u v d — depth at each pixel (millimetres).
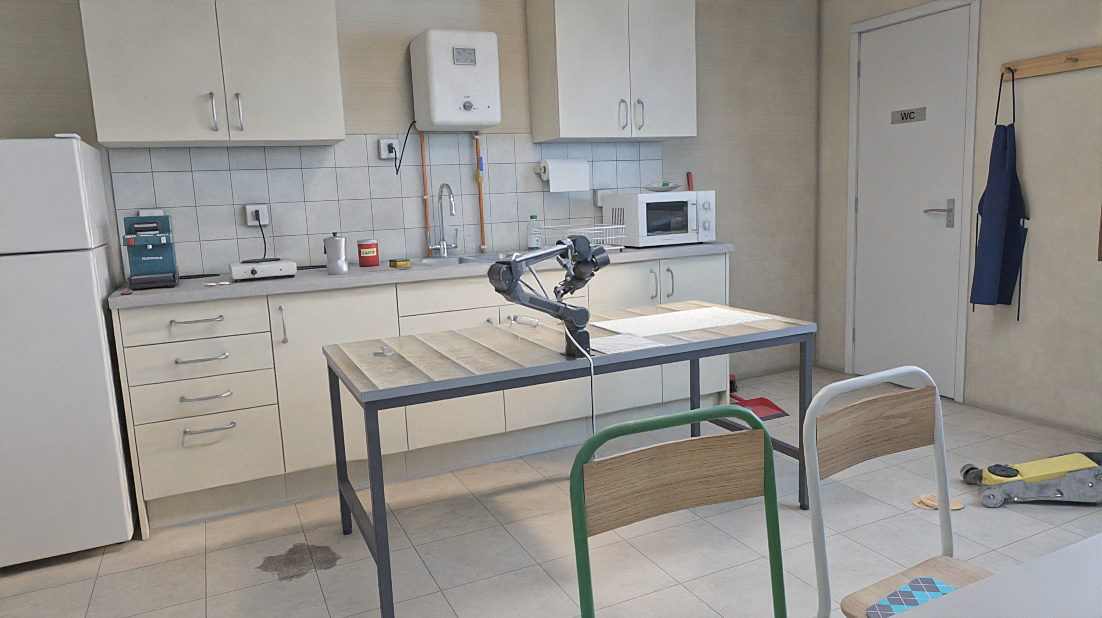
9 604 2295
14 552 2462
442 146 3591
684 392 3683
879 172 4243
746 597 2157
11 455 2426
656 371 3594
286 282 2769
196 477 2751
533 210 3839
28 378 2421
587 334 2234
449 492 3017
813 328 2608
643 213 3545
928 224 3990
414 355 2371
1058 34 3294
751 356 4598
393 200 3520
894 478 2964
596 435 1138
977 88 3658
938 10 3798
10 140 2327
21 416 2425
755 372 4628
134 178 3048
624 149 4030
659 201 3576
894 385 4289
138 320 2607
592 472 1131
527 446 3410
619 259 3383
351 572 2402
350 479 3069
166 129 2792
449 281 3086
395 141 3450
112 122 2715
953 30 3747
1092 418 3331
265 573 2419
